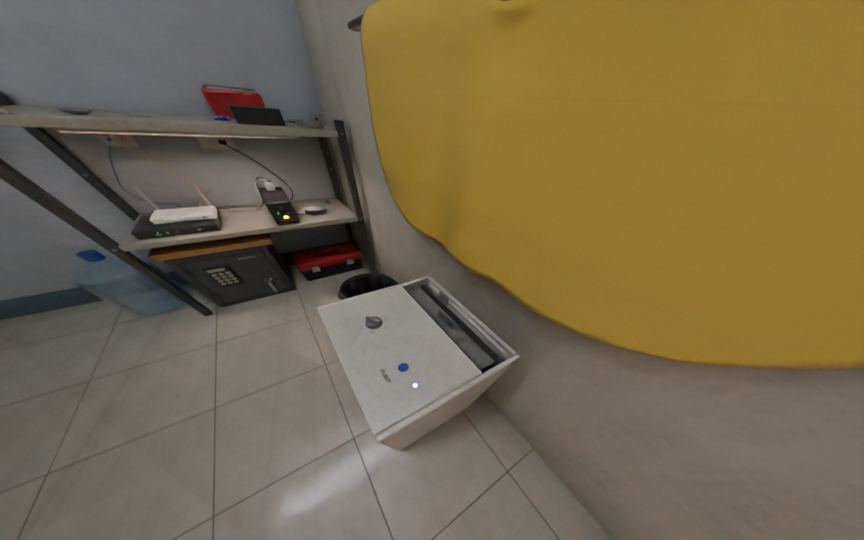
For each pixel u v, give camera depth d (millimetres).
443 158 435
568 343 493
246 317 1252
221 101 900
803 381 246
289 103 1064
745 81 152
